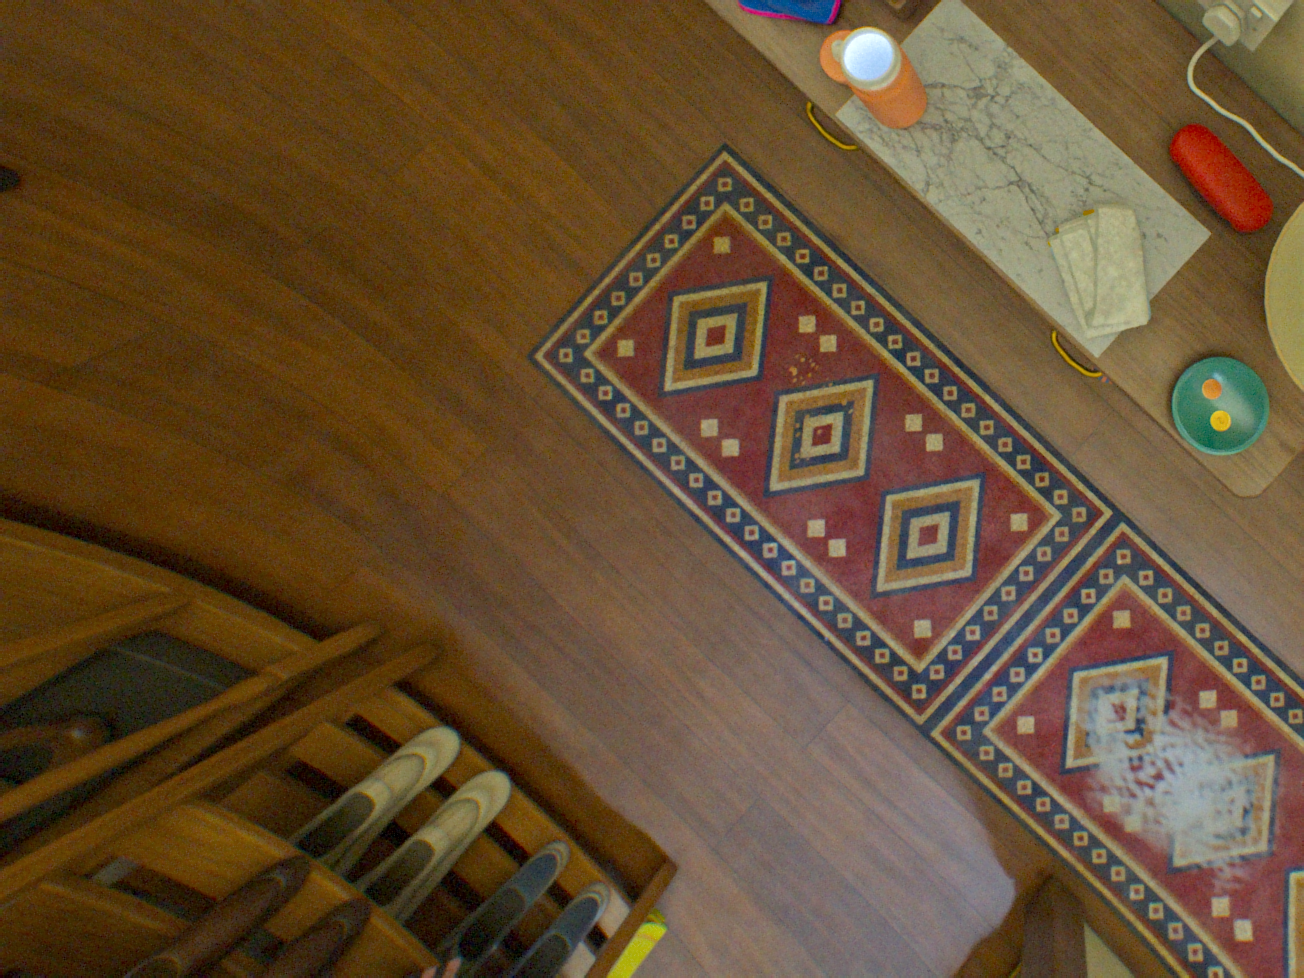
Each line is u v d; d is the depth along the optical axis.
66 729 1.594
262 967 1.444
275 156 1.759
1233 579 1.740
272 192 1.756
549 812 1.713
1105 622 1.730
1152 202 0.962
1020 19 0.971
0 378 1.741
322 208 1.755
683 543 1.734
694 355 1.744
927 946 1.707
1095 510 1.738
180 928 1.442
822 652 1.728
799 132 1.769
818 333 1.748
